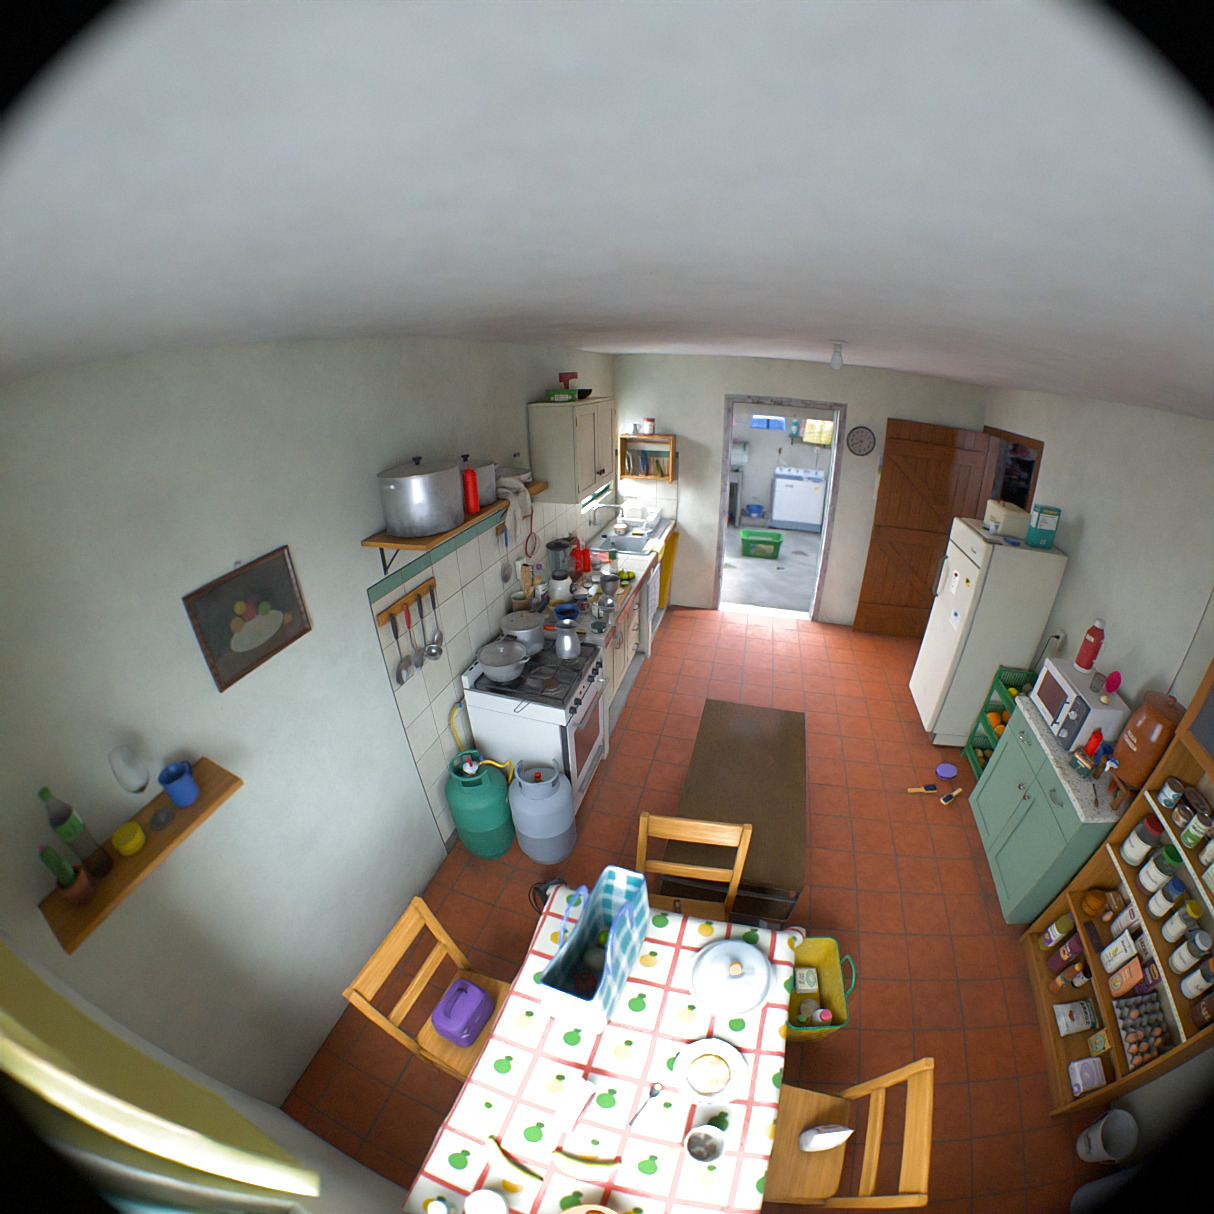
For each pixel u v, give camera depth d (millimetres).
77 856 638
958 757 2810
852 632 4433
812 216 441
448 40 151
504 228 522
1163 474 1356
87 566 707
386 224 441
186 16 68
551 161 334
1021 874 1642
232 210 291
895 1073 804
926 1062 732
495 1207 539
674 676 3880
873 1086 846
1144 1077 559
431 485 1557
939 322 971
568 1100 773
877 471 3883
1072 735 1588
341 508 1500
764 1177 626
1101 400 1785
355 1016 1487
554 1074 905
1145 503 1502
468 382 2104
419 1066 1337
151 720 884
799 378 3764
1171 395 890
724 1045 952
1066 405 2145
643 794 2773
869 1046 1339
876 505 3885
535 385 2767
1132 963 875
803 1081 1264
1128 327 481
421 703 2062
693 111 245
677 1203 589
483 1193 570
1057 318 603
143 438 796
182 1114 317
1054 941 1367
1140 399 1240
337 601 1536
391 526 1612
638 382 4182
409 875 2020
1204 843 797
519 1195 605
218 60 107
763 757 2414
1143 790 1096
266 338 1037
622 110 247
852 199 369
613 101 235
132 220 226
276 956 1212
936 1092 1079
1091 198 201
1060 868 1433
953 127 192
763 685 3728
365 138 242
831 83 183
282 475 1238
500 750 2470
